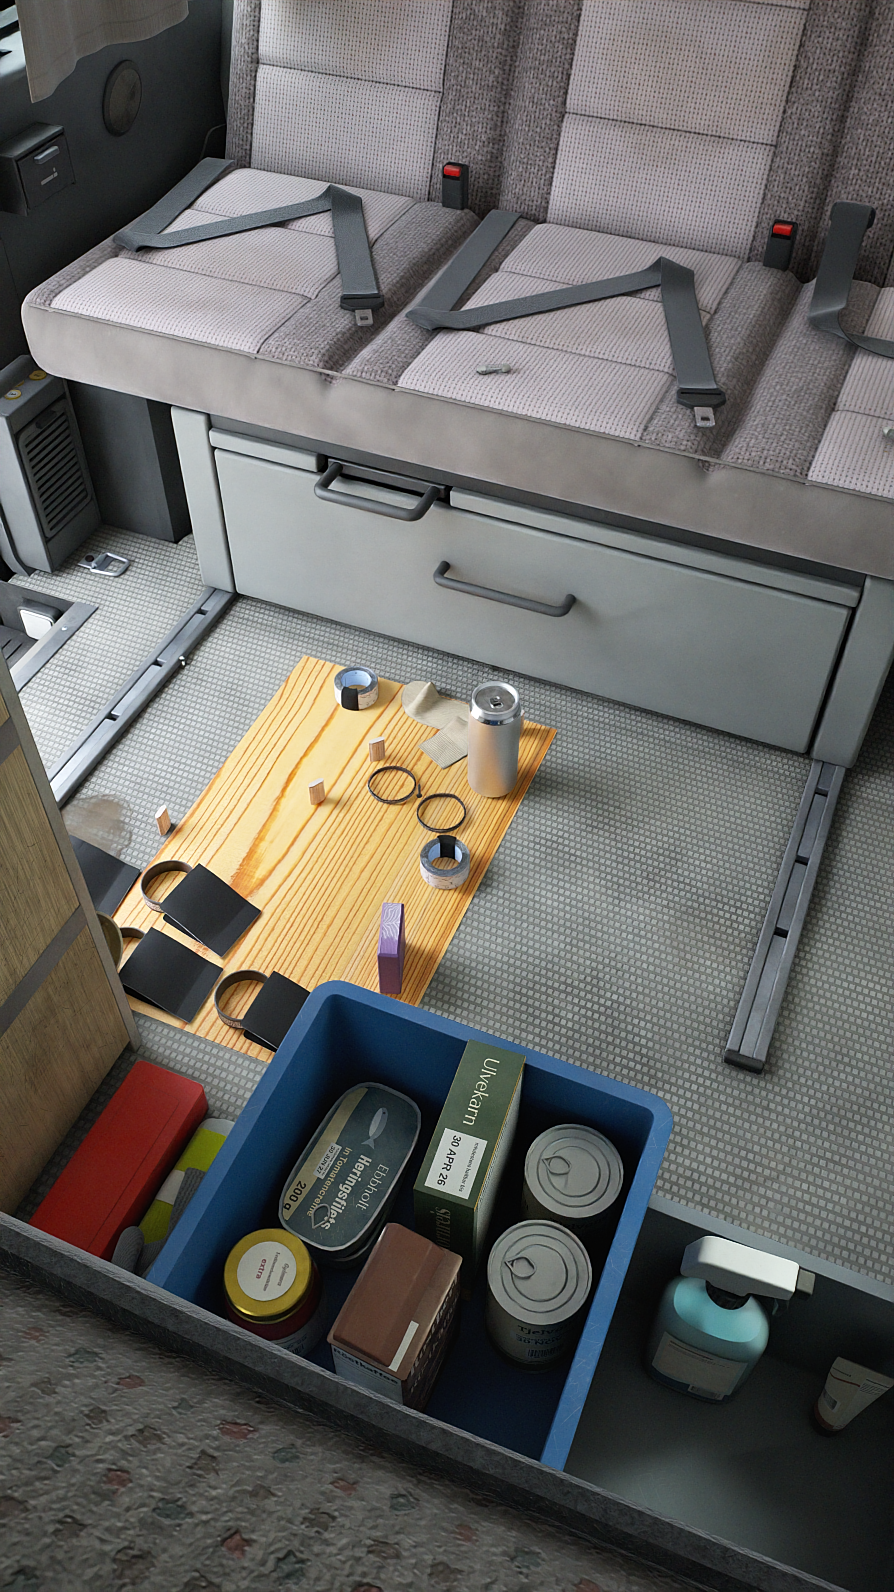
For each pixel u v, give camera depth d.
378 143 1.869
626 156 1.755
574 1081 0.931
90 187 1.832
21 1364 0.121
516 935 1.481
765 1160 1.292
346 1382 0.127
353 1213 0.969
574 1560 0.114
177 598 1.898
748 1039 1.375
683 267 1.658
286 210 1.801
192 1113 1.284
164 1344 0.131
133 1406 0.120
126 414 1.834
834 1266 0.999
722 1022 1.403
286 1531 0.109
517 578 1.628
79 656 1.808
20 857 1.047
